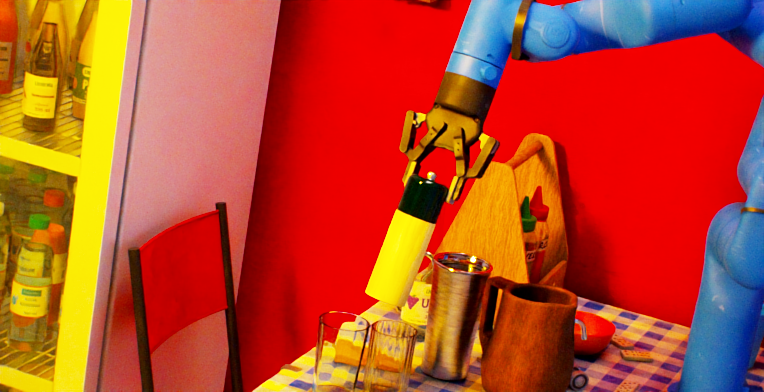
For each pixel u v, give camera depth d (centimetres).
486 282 316.7
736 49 348.5
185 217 357.5
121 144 328.7
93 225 330.9
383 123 374.8
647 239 361.4
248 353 395.2
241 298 393.2
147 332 333.0
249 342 394.7
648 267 362.4
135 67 326.4
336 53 375.2
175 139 346.1
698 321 322.7
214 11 347.2
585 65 358.7
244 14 358.4
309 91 378.8
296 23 376.8
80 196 330.6
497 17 295.8
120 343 346.7
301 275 387.5
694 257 359.0
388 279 296.0
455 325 317.5
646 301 363.9
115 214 333.0
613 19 305.7
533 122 364.4
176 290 347.5
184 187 354.0
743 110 350.3
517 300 306.9
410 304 332.6
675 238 359.5
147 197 342.0
